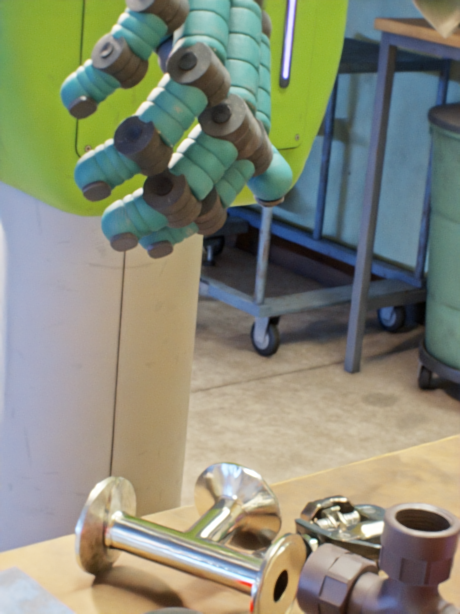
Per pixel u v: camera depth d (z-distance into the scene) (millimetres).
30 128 892
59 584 727
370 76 4266
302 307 3809
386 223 4293
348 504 800
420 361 3654
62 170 905
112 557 740
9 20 867
